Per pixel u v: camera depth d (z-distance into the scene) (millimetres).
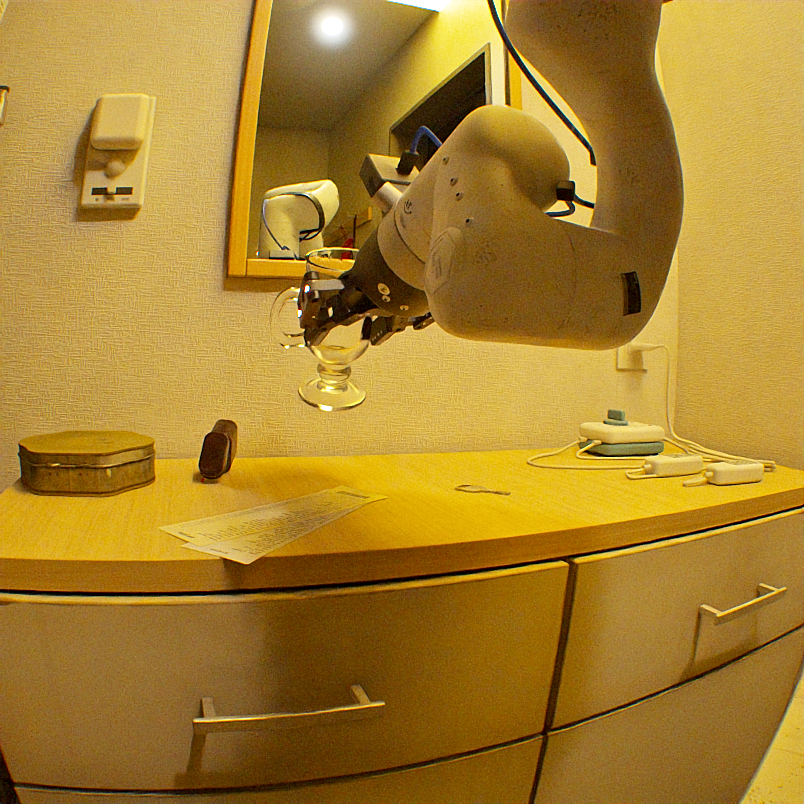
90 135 613
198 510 478
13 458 635
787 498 571
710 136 832
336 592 393
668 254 315
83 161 628
